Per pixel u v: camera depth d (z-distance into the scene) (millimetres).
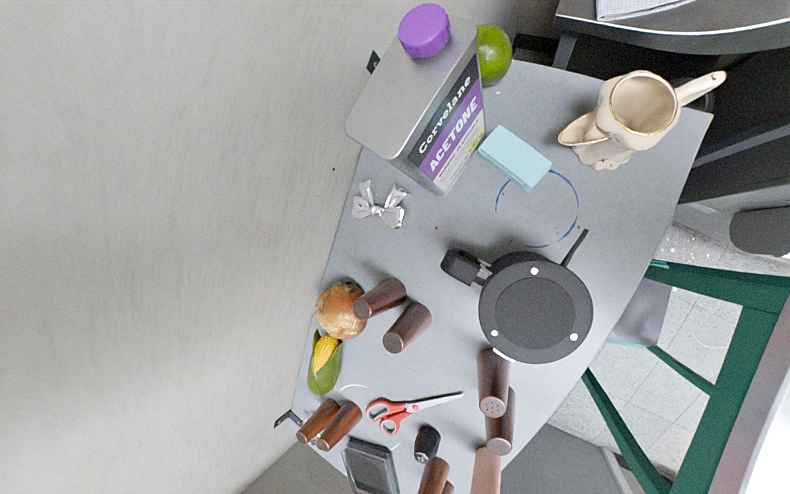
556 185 259
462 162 276
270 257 292
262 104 200
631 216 228
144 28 104
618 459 886
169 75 124
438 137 184
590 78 229
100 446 161
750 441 168
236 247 241
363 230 370
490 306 206
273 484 474
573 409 1021
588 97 233
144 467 201
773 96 442
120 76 104
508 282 198
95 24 94
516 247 283
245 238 247
